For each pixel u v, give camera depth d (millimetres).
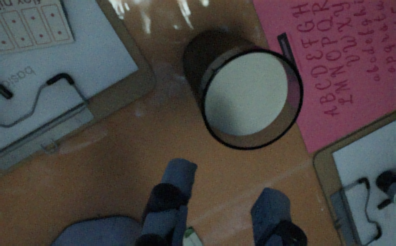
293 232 135
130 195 368
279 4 311
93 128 327
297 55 337
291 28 324
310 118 372
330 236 462
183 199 135
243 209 410
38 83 293
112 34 288
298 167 400
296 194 417
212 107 233
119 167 351
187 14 300
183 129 347
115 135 335
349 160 404
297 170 401
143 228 121
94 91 306
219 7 303
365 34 342
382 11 335
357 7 328
